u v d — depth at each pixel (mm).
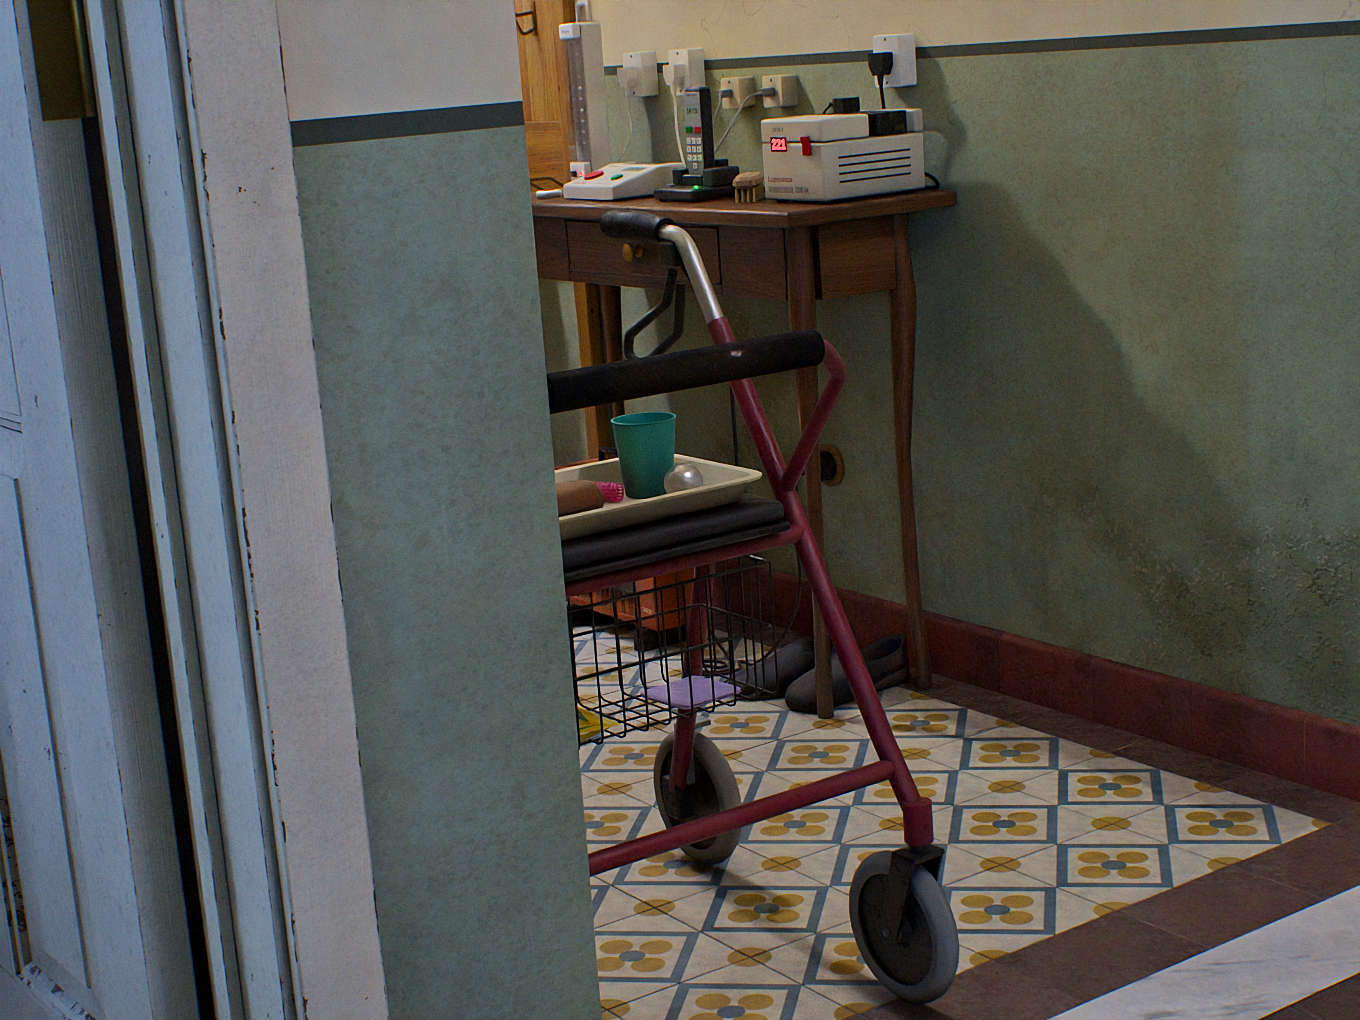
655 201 3469
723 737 3263
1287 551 2855
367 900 1578
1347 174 2663
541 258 3779
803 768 3099
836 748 3175
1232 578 2945
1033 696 3311
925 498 3464
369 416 1542
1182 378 2953
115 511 1607
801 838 2830
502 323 1594
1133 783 2941
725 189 3406
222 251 1441
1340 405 2737
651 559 2187
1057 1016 2274
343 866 1562
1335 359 2731
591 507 2218
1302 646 2864
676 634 3785
